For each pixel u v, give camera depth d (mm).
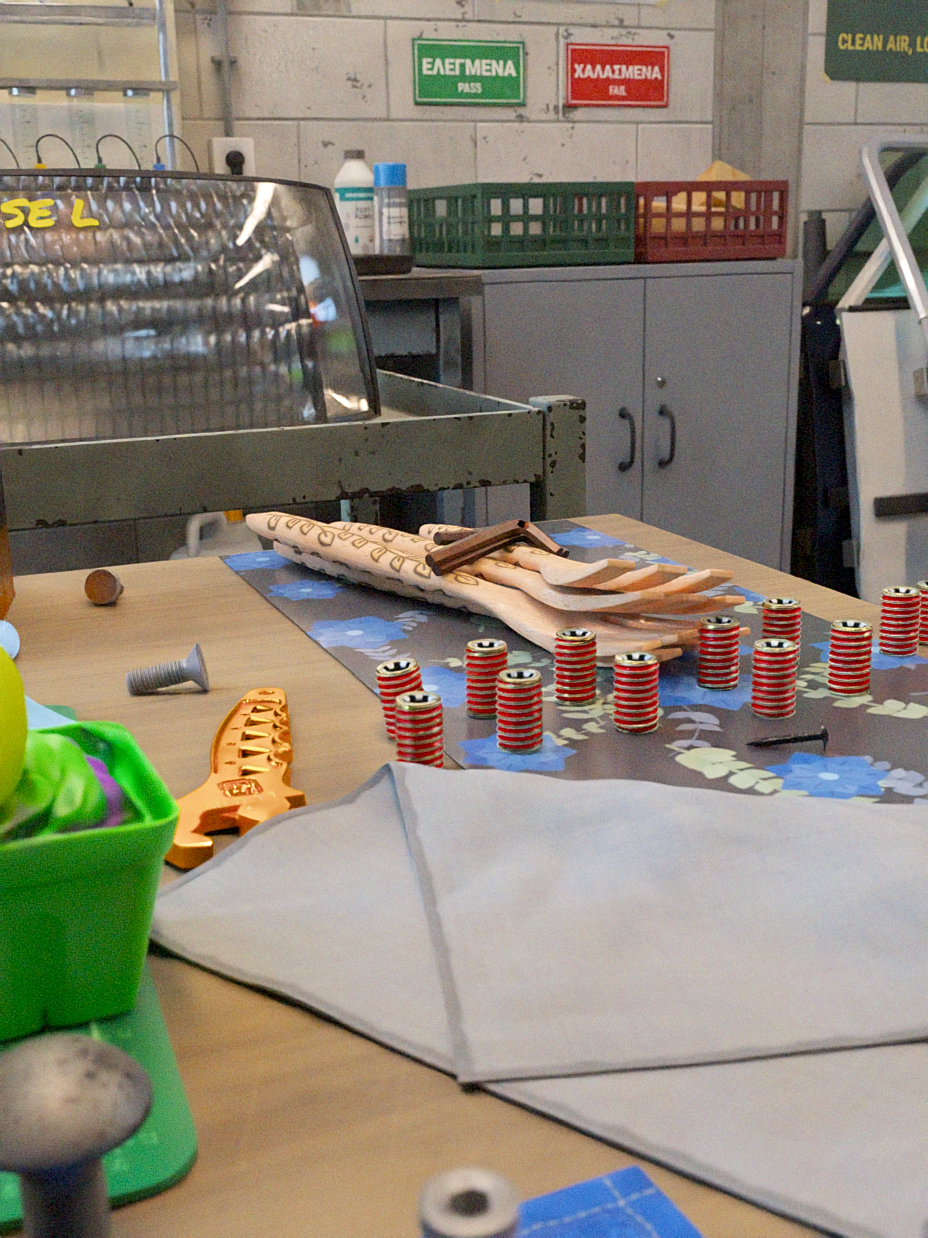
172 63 2654
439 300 2524
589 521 861
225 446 843
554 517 938
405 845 407
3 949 297
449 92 3007
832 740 483
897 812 378
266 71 2858
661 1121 279
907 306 3123
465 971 335
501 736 479
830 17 3314
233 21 2811
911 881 344
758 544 3051
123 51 2617
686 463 2932
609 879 377
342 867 391
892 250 3109
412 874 389
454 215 2770
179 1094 289
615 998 322
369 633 625
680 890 366
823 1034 303
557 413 921
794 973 329
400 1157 273
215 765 455
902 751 472
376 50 2932
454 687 548
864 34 3360
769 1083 290
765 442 2994
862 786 443
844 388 3171
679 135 3242
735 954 338
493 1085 292
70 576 750
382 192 2683
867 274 3134
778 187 2879
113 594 685
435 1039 309
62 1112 217
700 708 518
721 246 2871
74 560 2949
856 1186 258
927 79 3457
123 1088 225
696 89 3230
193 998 332
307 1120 285
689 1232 244
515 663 577
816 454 3181
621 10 3116
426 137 3018
